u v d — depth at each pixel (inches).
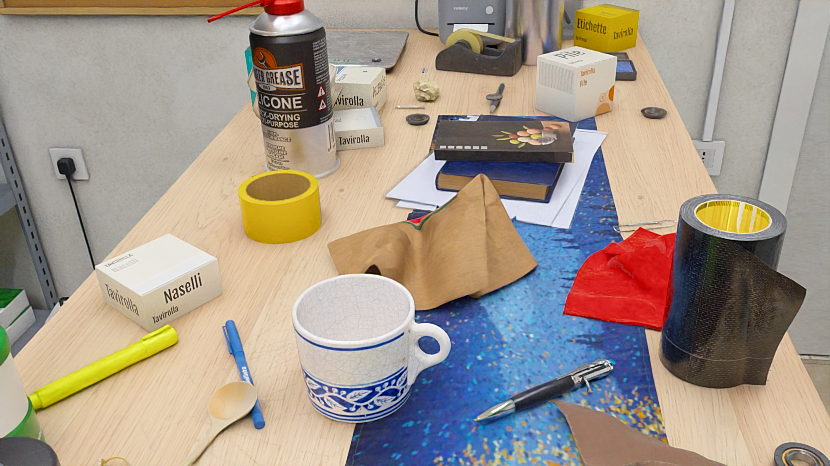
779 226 22.97
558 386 24.58
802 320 79.23
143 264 29.87
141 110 74.16
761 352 24.14
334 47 58.79
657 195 37.23
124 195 79.13
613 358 26.49
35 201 80.83
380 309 25.94
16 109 75.77
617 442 22.44
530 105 48.76
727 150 69.02
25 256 84.55
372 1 66.37
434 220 31.97
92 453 23.42
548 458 22.57
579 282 30.51
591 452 22.33
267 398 25.32
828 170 71.16
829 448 22.65
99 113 74.87
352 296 25.90
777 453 22.10
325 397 23.77
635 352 26.74
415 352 23.88
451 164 38.20
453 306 29.52
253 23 38.13
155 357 27.42
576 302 29.11
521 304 29.47
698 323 24.12
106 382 26.31
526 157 38.06
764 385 25.11
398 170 40.75
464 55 54.35
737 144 68.64
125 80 72.83
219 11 67.73
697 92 66.81
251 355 27.34
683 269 23.93
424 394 25.18
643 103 48.39
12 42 72.35
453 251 29.66
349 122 43.89
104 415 24.87
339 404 23.69
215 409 24.71
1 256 84.95
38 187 79.93
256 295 30.70
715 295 23.39
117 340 28.38
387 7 66.47
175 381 26.23
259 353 27.42
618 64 53.77
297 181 36.18
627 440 22.43
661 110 46.56
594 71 45.05
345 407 23.70
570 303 29.15
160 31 70.04
